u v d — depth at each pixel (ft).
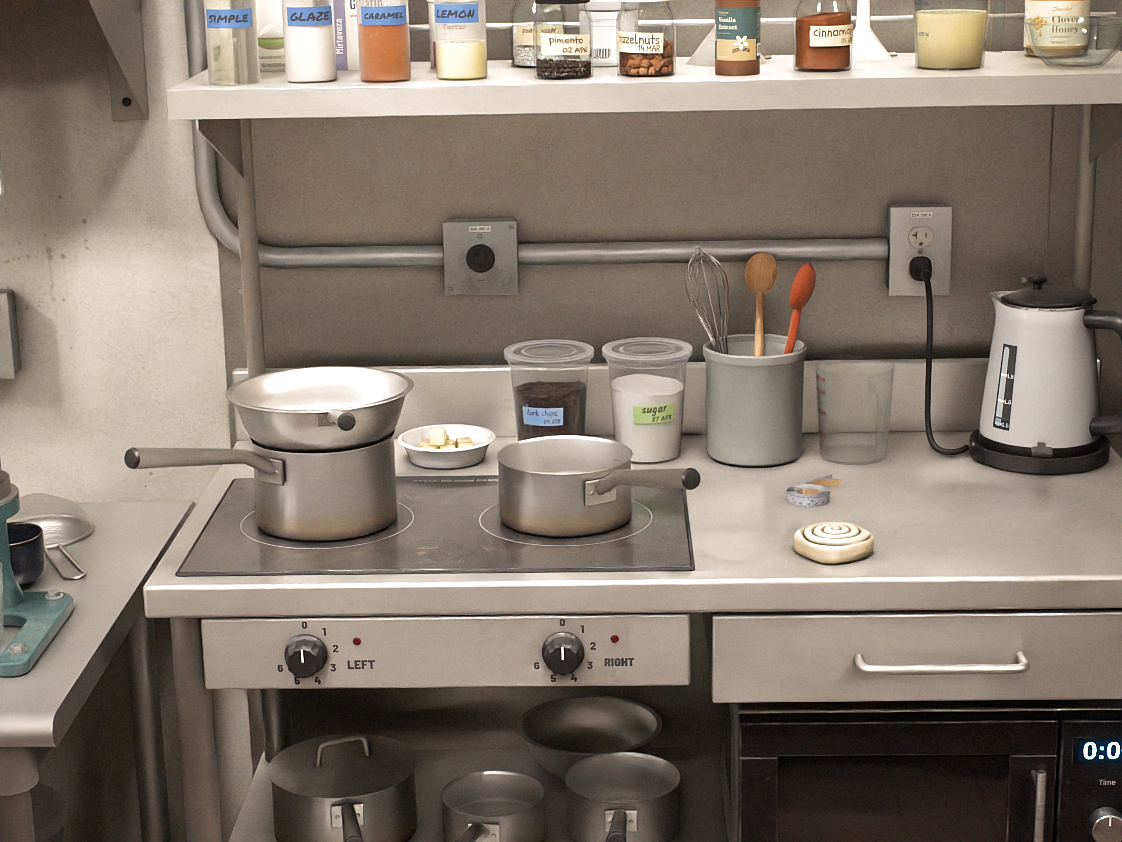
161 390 9.397
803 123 8.995
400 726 9.814
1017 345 8.470
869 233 9.119
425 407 9.178
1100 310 8.421
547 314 9.253
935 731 7.581
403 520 8.023
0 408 9.439
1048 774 7.617
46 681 7.208
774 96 7.768
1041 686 7.418
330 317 9.281
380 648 7.439
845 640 7.388
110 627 7.712
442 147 9.061
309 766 8.696
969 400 9.110
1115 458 8.694
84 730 9.864
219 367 9.361
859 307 9.210
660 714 9.765
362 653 7.446
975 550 7.579
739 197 9.089
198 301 9.280
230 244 9.097
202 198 9.047
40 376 9.393
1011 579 7.299
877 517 7.981
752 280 9.000
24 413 9.443
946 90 7.746
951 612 7.362
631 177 9.077
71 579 8.231
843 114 8.980
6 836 7.209
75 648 7.510
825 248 9.039
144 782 9.338
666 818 8.607
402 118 9.030
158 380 9.385
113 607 7.922
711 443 8.757
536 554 7.595
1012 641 7.374
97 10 8.161
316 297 9.257
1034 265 9.140
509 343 9.293
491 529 7.892
